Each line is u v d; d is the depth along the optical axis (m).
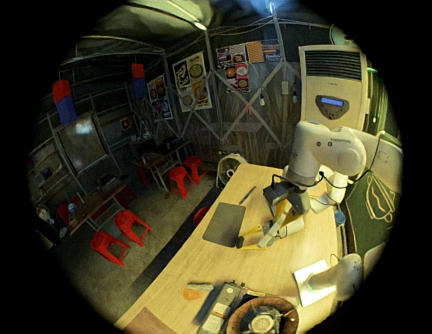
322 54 0.486
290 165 0.233
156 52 1.345
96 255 1.005
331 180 0.477
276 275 0.403
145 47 1.207
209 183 2.293
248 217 0.753
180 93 1.888
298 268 0.394
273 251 0.521
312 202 0.492
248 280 0.417
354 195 0.861
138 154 2.967
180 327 0.214
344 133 0.127
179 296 0.367
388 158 0.071
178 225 1.565
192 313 0.288
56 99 0.424
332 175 0.472
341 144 0.123
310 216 0.634
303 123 0.179
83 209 0.937
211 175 2.505
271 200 0.226
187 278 0.457
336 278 0.168
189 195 2.080
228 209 0.837
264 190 0.248
